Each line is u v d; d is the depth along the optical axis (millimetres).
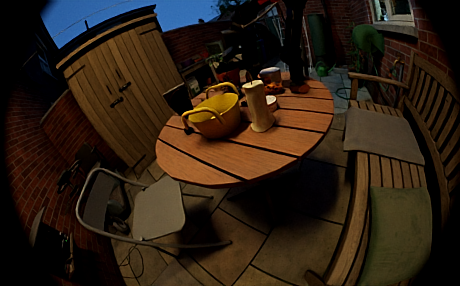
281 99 397
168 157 365
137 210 559
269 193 890
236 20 314
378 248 112
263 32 4496
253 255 589
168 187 633
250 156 266
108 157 1607
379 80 442
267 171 226
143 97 1488
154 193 628
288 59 404
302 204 734
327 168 841
